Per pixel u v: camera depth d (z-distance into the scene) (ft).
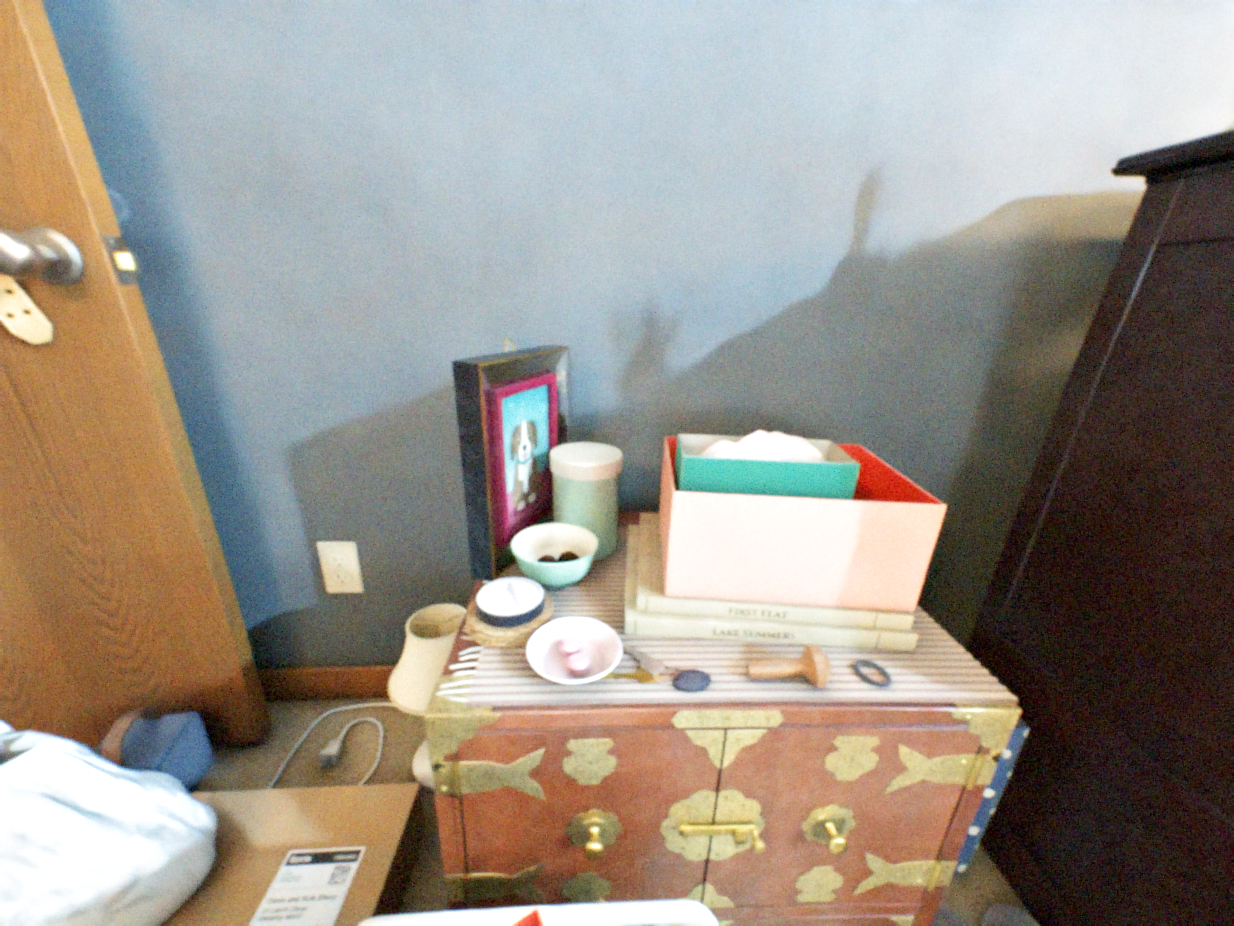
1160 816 1.978
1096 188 2.642
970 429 3.102
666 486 2.068
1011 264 2.754
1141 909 2.068
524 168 2.465
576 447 2.404
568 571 2.027
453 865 1.794
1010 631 2.634
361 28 2.251
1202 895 1.875
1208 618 1.843
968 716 1.639
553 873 1.838
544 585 2.088
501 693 1.606
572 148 2.445
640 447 3.033
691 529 1.775
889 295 2.778
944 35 2.368
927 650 1.880
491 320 2.716
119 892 1.920
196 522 2.632
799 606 1.858
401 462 2.992
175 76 2.287
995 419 3.085
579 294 2.689
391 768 3.108
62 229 2.124
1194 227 1.889
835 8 2.308
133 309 2.284
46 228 2.111
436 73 2.317
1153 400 2.014
